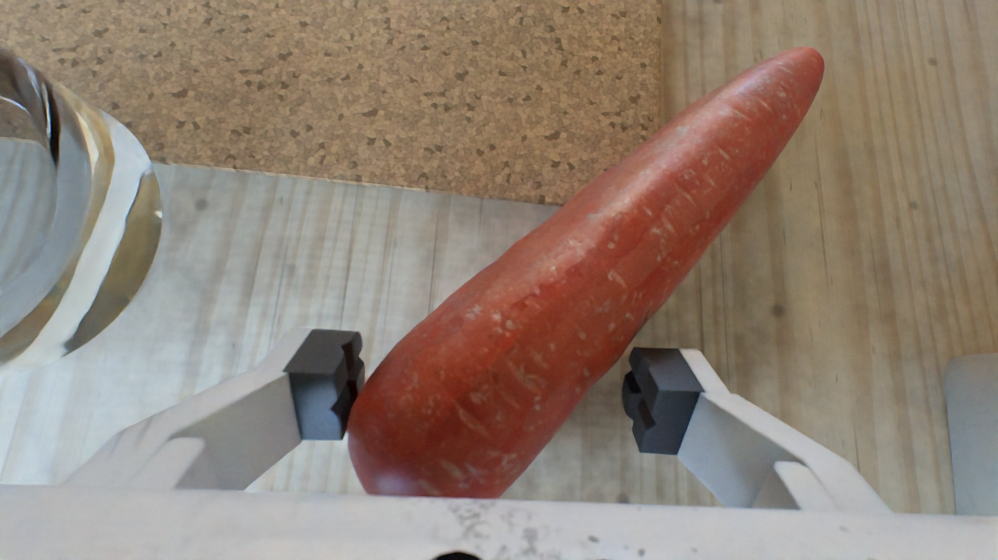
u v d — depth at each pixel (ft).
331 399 0.270
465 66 0.433
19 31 0.411
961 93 0.475
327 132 0.409
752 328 0.403
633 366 0.320
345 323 0.382
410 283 0.393
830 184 0.441
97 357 0.363
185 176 0.401
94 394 0.357
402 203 0.408
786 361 0.399
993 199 0.449
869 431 0.390
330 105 0.415
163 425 0.210
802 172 0.442
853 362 0.403
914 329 0.413
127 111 0.401
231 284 0.383
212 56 0.418
